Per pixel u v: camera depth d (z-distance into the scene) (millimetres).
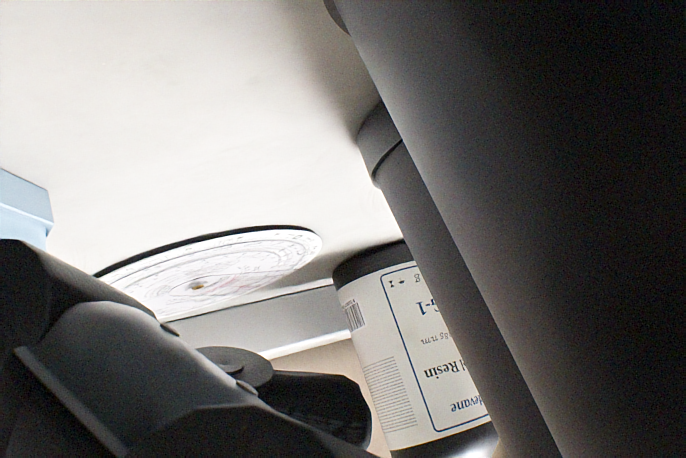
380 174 249
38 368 55
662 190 80
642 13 82
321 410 97
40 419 52
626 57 83
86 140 201
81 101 180
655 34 81
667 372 81
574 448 99
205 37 169
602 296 87
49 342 57
